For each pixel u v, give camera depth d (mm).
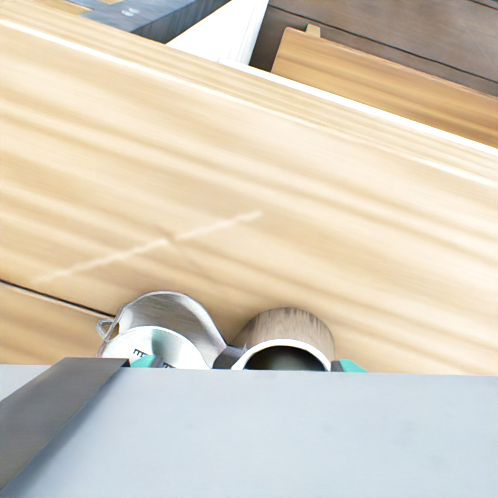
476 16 1020
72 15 213
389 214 192
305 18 1039
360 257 197
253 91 196
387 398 62
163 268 202
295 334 188
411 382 68
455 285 198
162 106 186
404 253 195
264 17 1042
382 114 535
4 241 203
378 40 1042
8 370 69
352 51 828
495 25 1022
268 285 202
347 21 1035
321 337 194
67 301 210
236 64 535
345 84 841
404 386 66
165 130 188
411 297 200
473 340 203
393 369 208
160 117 187
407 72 830
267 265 200
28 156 194
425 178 187
